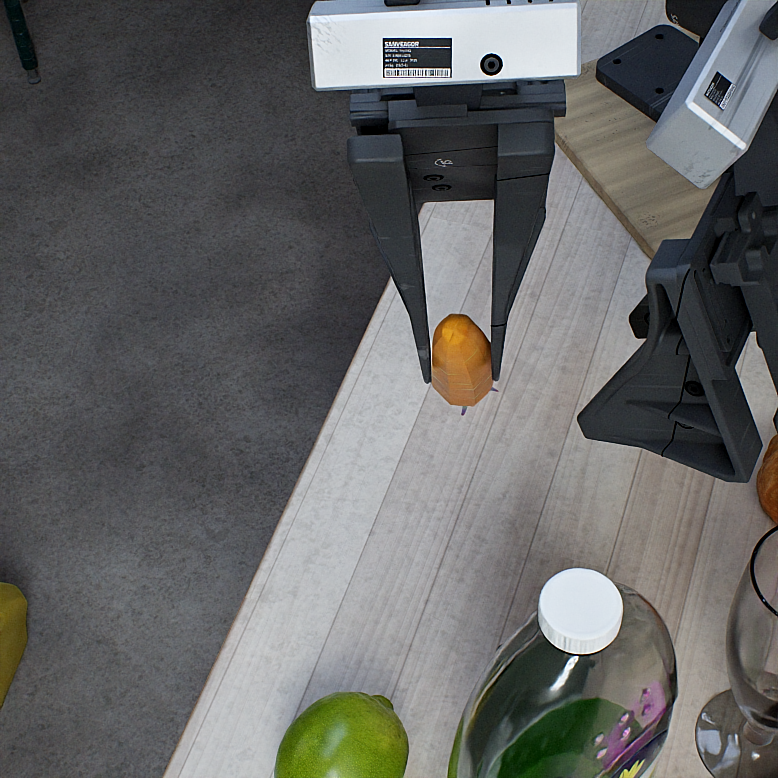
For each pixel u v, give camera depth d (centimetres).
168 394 191.2
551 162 52.7
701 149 45.7
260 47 235.7
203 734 70.2
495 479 78.8
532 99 52.9
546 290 87.3
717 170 46.0
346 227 209.2
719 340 50.4
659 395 55.5
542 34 47.0
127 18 241.9
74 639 168.9
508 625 73.2
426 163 56.8
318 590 74.9
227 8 242.5
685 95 45.7
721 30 48.2
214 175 217.2
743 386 82.1
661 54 97.1
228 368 193.6
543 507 77.5
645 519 76.8
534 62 47.5
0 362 195.9
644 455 79.4
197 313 200.0
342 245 207.0
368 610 74.1
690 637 72.4
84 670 166.3
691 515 76.8
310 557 76.2
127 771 158.4
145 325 199.0
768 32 47.8
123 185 216.6
